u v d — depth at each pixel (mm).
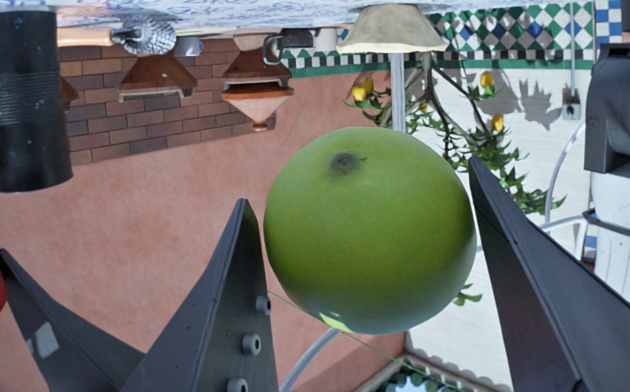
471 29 2225
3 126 361
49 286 1231
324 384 2263
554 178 329
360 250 100
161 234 1555
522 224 92
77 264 1311
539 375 79
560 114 1932
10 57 359
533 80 2016
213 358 83
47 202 1239
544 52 1951
